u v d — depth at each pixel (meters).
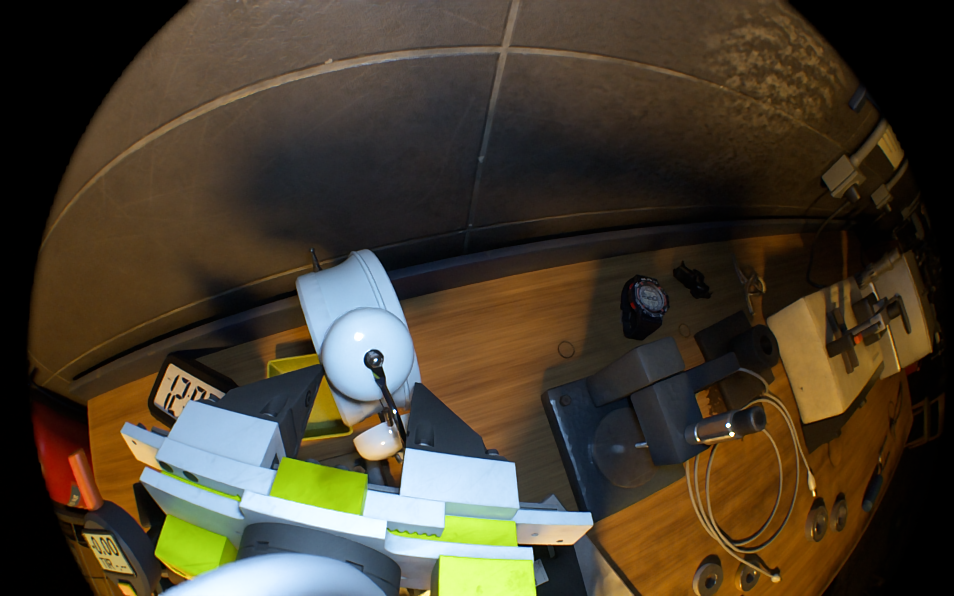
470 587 0.093
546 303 0.429
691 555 0.357
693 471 0.391
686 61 0.194
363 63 0.155
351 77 0.161
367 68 0.159
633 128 0.268
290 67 0.137
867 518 0.414
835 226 0.630
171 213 0.183
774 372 0.461
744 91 0.226
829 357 0.368
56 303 0.150
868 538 1.367
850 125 0.253
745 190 0.418
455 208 0.316
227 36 0.096
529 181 0.309
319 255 0.310
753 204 0.469
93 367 0.270
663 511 0.371
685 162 0.331
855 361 0.371
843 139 0.293
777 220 0.516
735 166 0.353
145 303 0.246
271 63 0.129
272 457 0.118
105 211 0.137
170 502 0.088
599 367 0.413
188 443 0.100
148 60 0.067
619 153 0.299
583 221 0.404
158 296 0.249
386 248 0.339
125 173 0.127
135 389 0.310
